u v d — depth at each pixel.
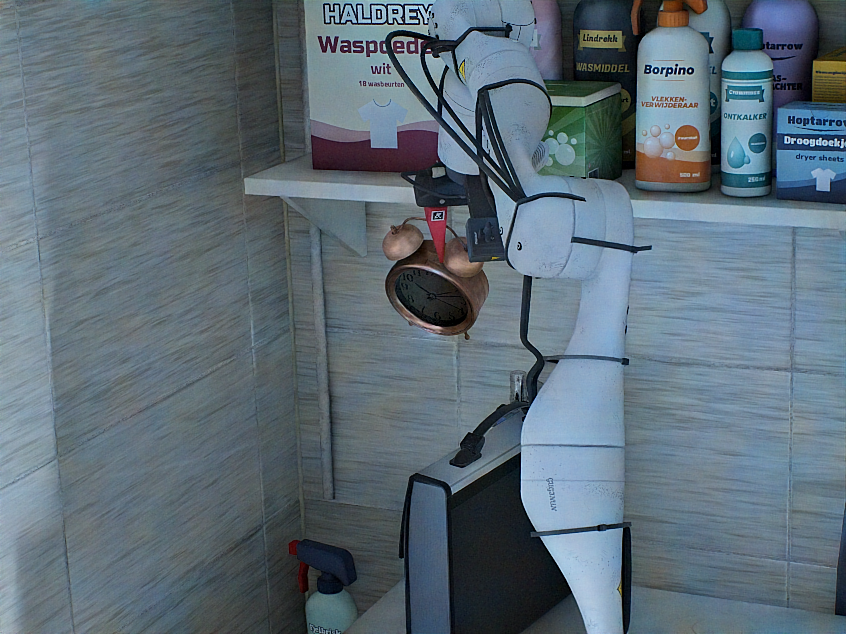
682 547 2.448
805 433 2.337
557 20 2.251
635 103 2.230
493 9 1.885
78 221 2.121
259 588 2.577
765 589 2.413
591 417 1.645
